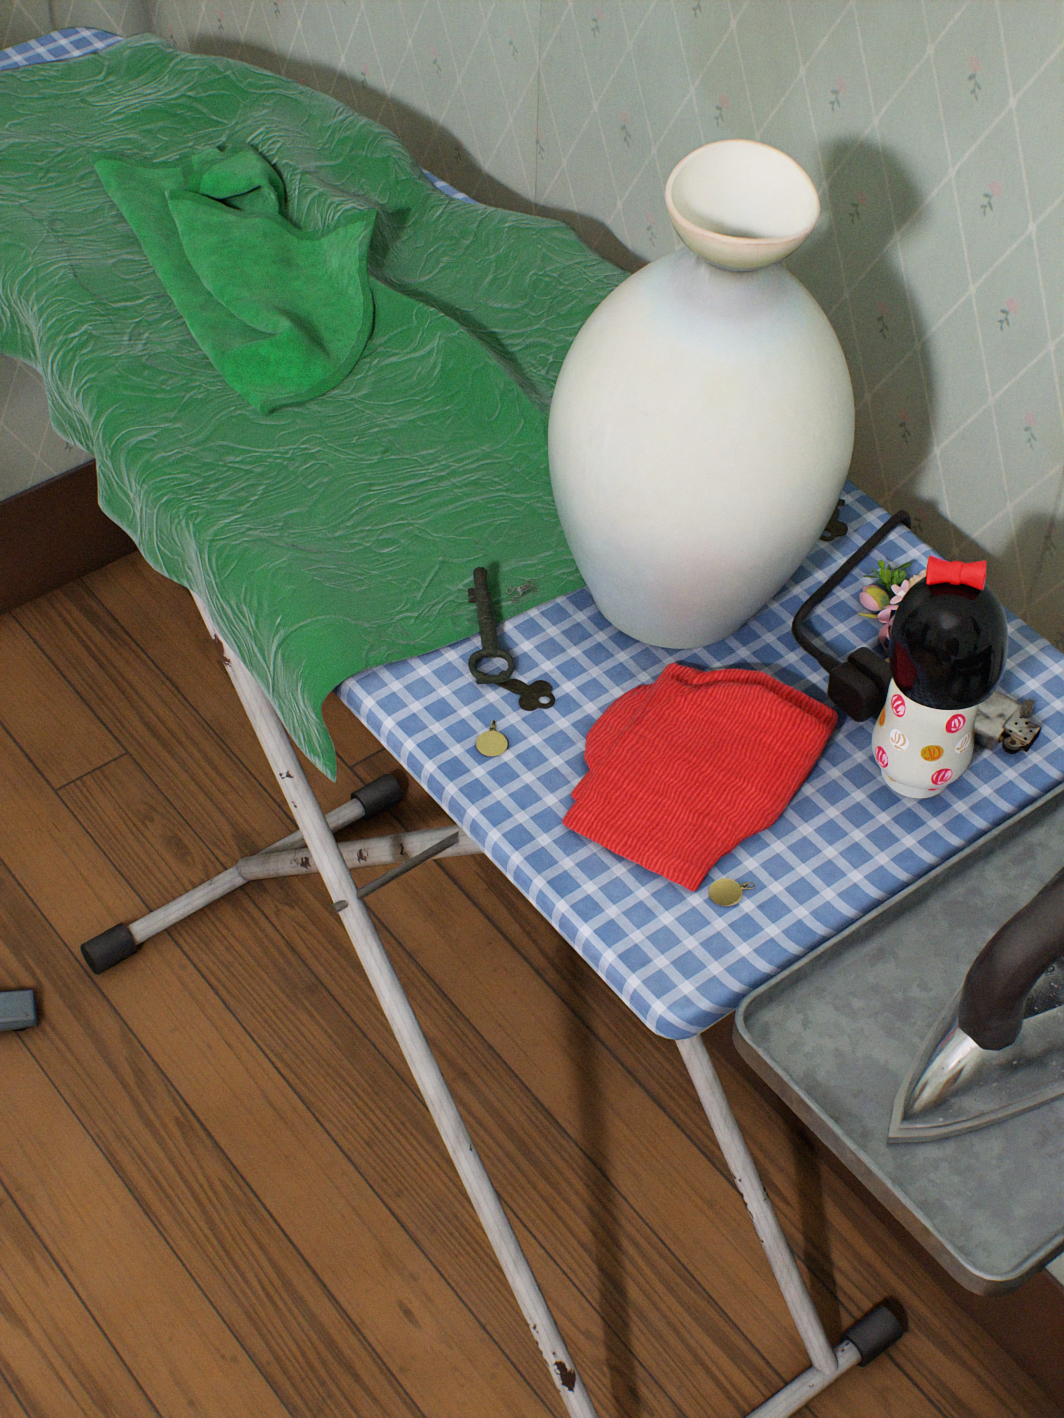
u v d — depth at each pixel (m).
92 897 2.234
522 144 1.672
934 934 1.187
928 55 1.273
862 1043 1.139
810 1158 2.058
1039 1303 1.843
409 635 1.282
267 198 1.533
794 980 1.154
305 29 1.867
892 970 1.170
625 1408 1.891
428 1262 1.977
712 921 1.156
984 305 1.333
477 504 1.360
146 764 2.352
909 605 1.128
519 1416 1.884
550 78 1.601
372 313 1.460
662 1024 1.123
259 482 1.368
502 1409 1.888
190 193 1.529
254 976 2.175
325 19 1.831
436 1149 2.053
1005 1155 1.098
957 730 1.166
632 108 1.535
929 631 1.117
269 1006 2.153
